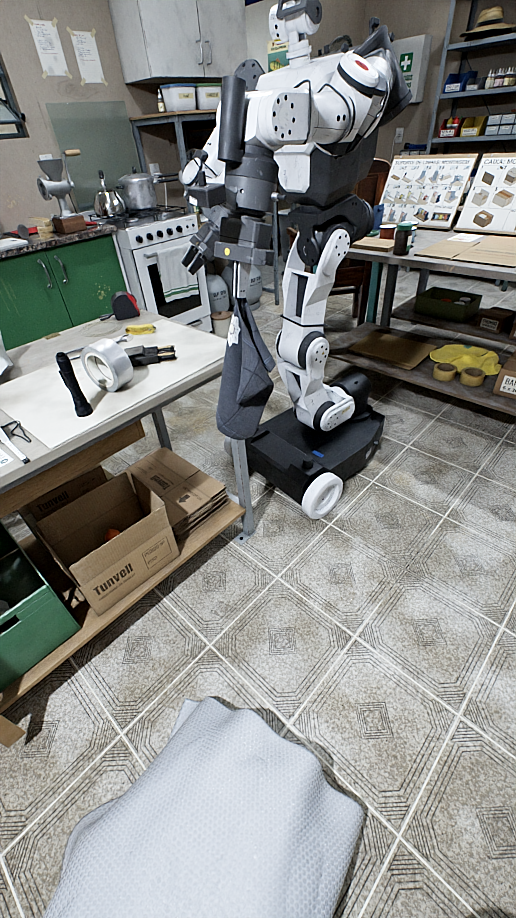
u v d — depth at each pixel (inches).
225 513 58.08
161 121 94.51
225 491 57.97
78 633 45.44
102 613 47.00
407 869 34.14
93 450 37.02
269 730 37.96
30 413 35.23
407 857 34.69
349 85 27.38
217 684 46.53
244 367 31.19
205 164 48.06
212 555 60.66
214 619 52.72
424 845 35.19
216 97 96.55
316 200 44.89
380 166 87.68
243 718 38.37
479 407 85.72
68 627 44.04
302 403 65.76
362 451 68.11
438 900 32.69
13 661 40.38
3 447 31.75
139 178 97.13
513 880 33.25
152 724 43.82
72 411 35.01
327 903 29.49
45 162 78.53
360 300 110.30
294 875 29.52
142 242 91.46
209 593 55.72
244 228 26.04
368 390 71.81
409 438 79.20
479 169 73.23
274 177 24.93
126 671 48.35
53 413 34.97
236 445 50.88
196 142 116.16
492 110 131.37
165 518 47.35
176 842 30.48
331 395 70.00
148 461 63.17
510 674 45.26
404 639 49.06
